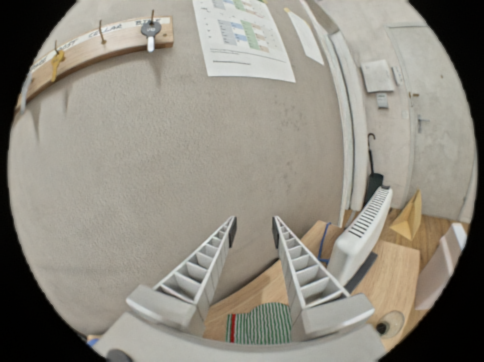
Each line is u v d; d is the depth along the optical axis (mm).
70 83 53
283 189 266
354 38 729
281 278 222
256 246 244
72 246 66
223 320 147
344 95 997
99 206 99
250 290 209
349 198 1277
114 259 105
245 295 199
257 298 188
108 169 105
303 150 294
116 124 105
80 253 72
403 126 722
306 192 323
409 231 561
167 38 104
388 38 410
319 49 348
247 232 226
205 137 169
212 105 168
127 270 114
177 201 156
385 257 152
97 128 92
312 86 308
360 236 112
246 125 201
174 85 136
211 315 158
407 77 472
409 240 515
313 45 319
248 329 124
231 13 152
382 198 150
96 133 92
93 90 78
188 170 161
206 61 151
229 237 93
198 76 151
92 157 92
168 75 129
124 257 114
